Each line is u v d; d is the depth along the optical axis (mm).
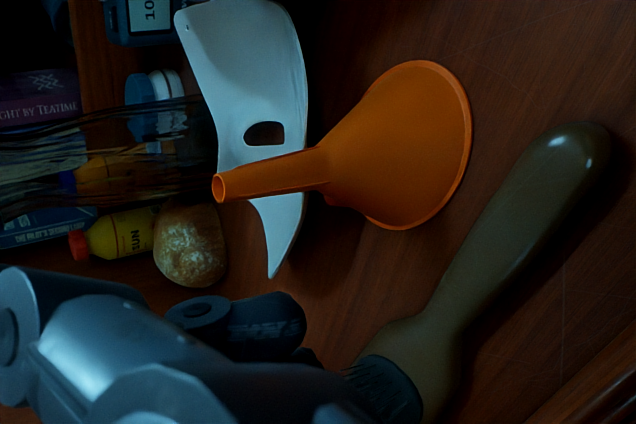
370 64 226
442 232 217
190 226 418
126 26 347
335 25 238
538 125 167
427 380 234
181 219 421
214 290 496
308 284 333
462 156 195
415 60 202
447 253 218
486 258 184
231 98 316
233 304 93
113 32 363
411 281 244
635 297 156
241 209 388
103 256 527
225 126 329
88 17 406
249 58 291
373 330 283
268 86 293
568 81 155
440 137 193
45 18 592
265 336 89
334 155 200
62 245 593
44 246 591
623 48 139
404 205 215
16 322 53
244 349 90
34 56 616
